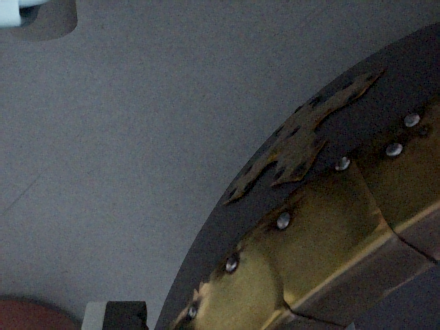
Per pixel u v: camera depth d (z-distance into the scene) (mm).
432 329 368
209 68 289
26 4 133
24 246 326
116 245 337
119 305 193
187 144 309
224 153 316
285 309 159
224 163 320
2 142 290
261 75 295
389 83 186
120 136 300
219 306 178
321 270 157
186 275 207
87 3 261
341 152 173
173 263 352
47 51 269
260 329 163
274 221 175
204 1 270
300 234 167
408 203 152
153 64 282
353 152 169
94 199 318
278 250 169
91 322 186
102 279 349
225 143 313
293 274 162
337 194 164
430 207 149
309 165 178
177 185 322
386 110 174
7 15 126
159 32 274
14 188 305
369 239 152
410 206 151
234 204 204
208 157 316
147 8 267
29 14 142
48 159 300
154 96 291
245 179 209
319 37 290
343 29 290
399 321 363
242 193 202
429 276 361
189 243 345
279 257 167
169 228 337
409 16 292
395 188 156
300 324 160
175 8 269
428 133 159
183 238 343
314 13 282
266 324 162
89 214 322
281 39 287
